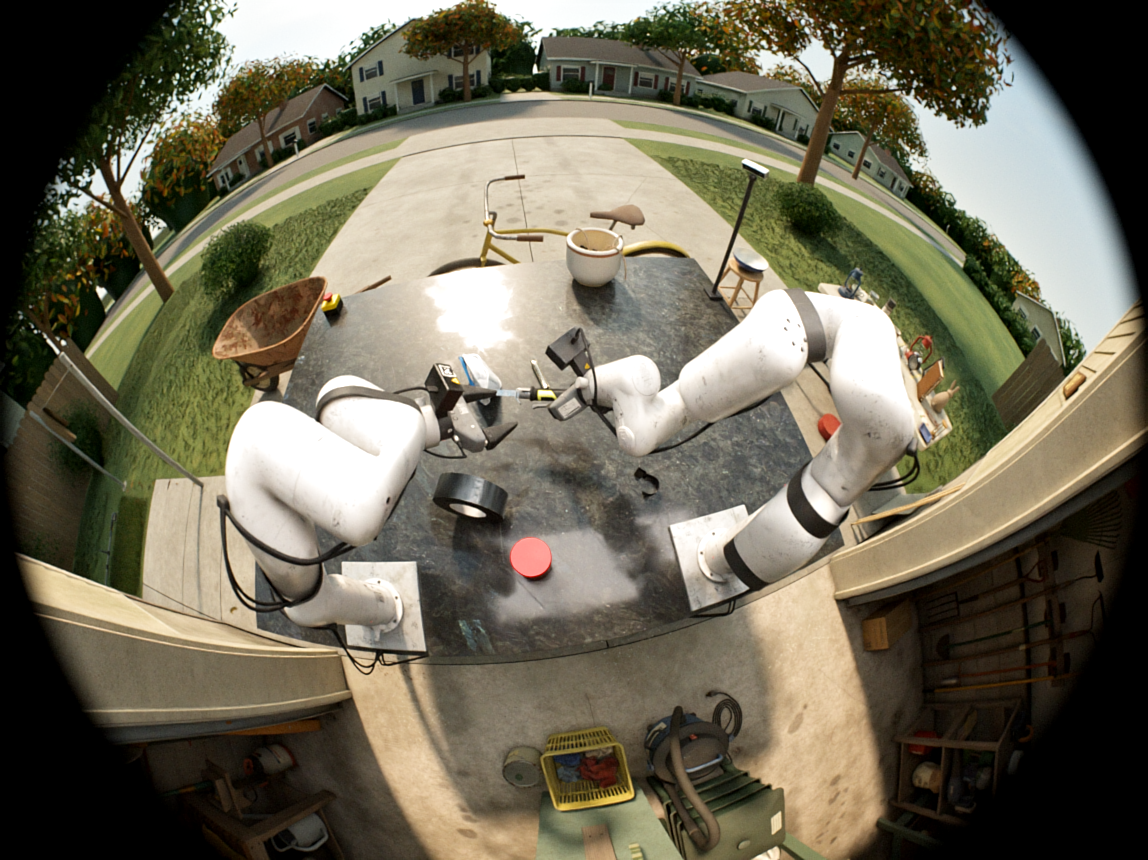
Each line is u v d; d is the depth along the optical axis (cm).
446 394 50.0
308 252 310.0
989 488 48.6
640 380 50.6
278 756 48.8
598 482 78.1
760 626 130.2
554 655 125.1
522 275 119.6
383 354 96.8
